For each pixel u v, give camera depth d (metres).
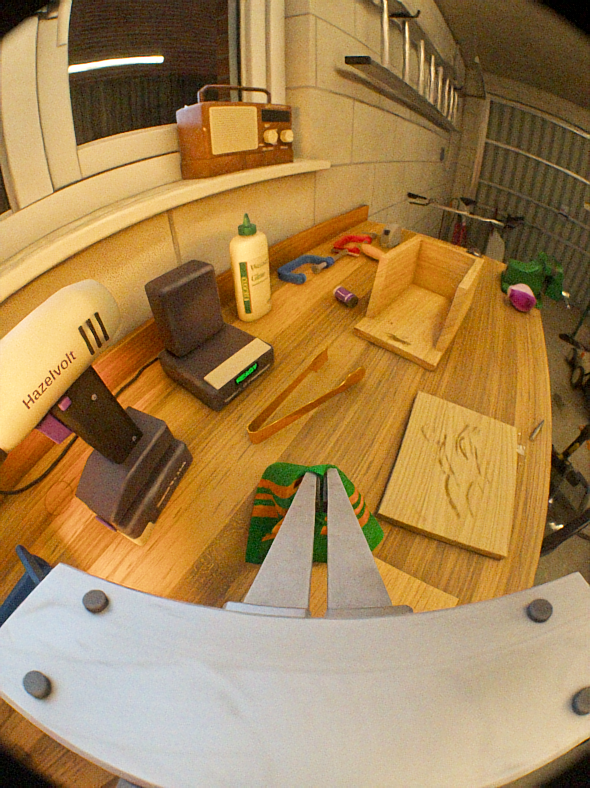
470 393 0.420
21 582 0.200
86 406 0.199
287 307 0.568
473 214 1.184
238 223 0.527
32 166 0.210
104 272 0.347
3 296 0.207
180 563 0.267
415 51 0.674
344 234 0.867
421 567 0.262
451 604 0.220
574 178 1.679
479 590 0.236
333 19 0.327
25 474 0.315
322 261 0.675
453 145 2.014
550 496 0.785
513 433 0.350
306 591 0.078
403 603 0.227
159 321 0.375
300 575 0.085
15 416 0.128
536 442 0.355
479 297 0.626
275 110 0.411
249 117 0.382
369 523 0.238
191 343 0.408
